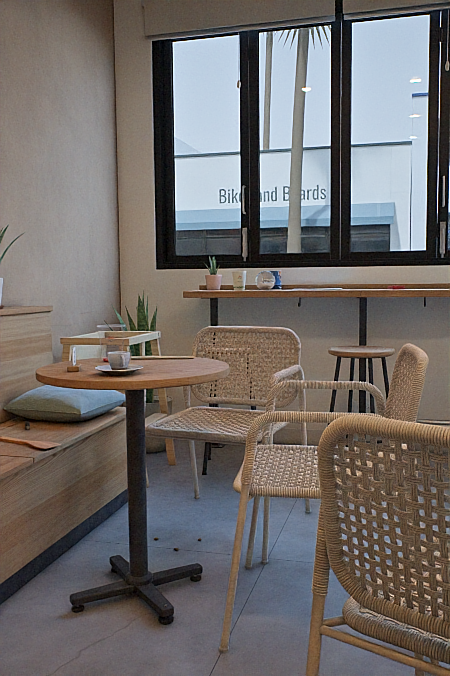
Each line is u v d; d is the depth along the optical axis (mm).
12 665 1784
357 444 1039
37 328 3063
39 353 3083
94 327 3962
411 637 1059
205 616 2032
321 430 4054
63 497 2464
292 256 4086
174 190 4260
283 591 2189
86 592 2095
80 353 3443
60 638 1916
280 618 2015
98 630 1957
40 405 2758
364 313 3793
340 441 1061
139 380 1825
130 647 1865
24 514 2212
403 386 2085
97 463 2733
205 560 2436
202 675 1730
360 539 1087
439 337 3834
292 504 3029
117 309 4275
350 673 1732
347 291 3600
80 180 3769
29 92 3251
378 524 1054
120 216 4272
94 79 3920
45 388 2849
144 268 4261
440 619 1021
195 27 3970
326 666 1764
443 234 3831
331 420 1731
